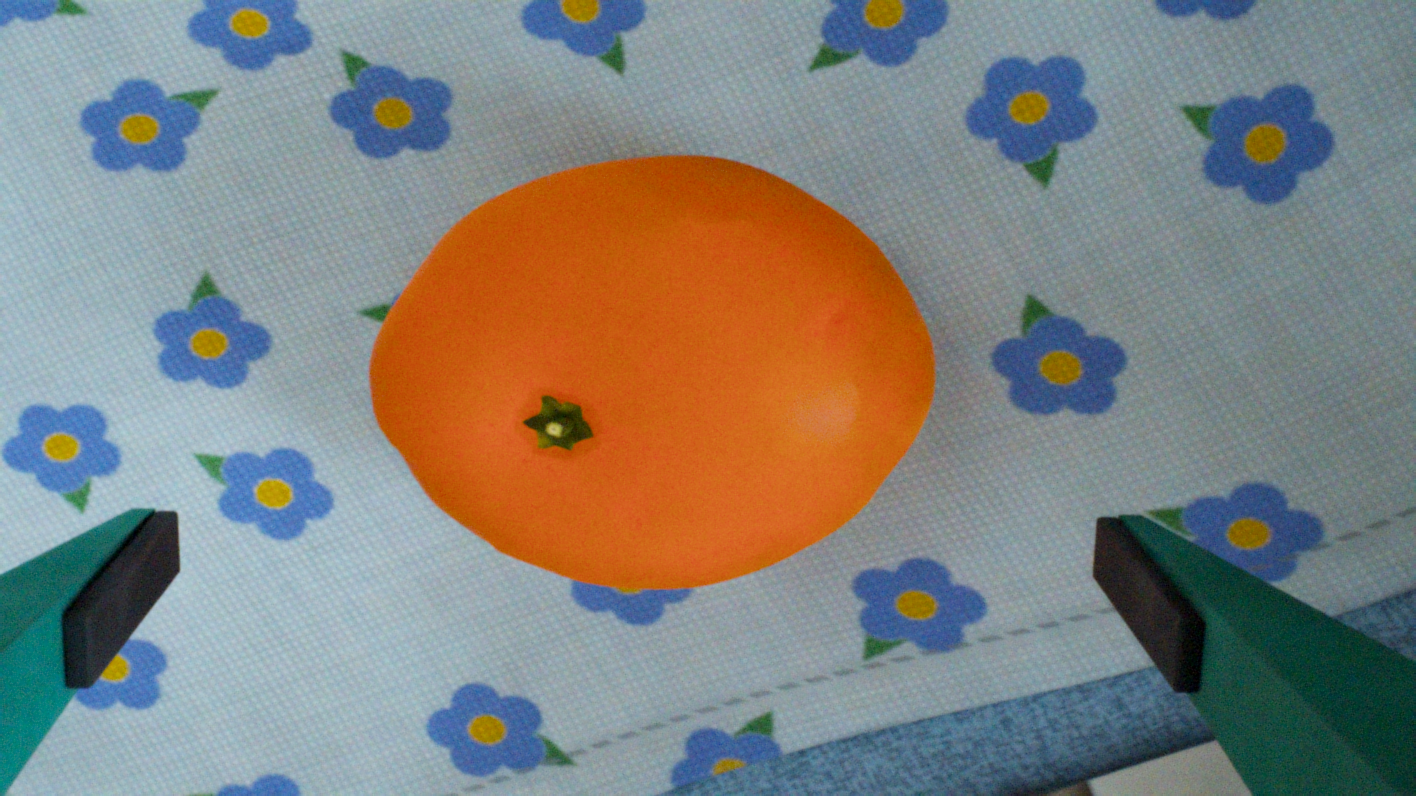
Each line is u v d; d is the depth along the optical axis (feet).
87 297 1.052
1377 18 0.917
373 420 1.029
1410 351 0.927
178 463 1.051
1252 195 0.935
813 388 0.832
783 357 0.827
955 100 0.957
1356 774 0.442
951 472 0.973
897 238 0.968
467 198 1.008
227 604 1.053
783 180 0.892
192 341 1.044
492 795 1.035
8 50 1.046
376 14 1.007
